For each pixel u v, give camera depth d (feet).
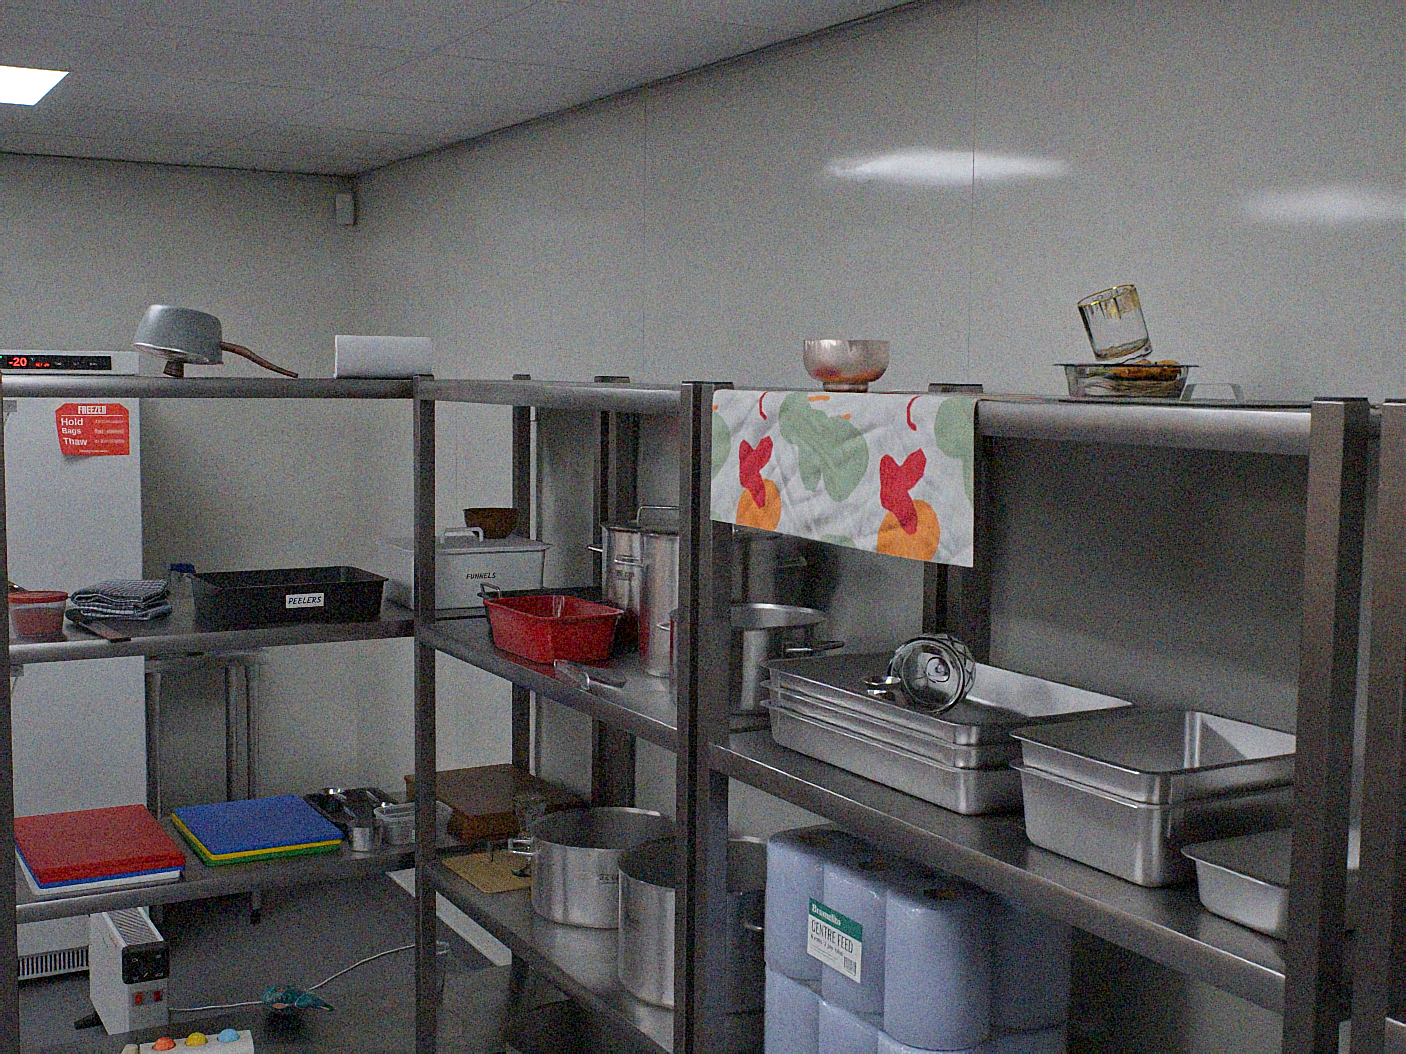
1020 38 8.902
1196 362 7.888
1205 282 7.821
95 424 15.694
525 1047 12.058
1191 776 6.095
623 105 12.986
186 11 10.154
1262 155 7.499
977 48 9.217
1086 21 8.458
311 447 18.987
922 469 6.773
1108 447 8.425
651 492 12.806
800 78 10.784
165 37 10.973
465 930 16.641
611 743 13.061
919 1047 7.434
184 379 11.459
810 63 10.676
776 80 11.038
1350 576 5.054
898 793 7.462
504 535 13.654
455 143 15.995
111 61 11.871
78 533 15.705
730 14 10.039
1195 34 7.822
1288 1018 5.236
